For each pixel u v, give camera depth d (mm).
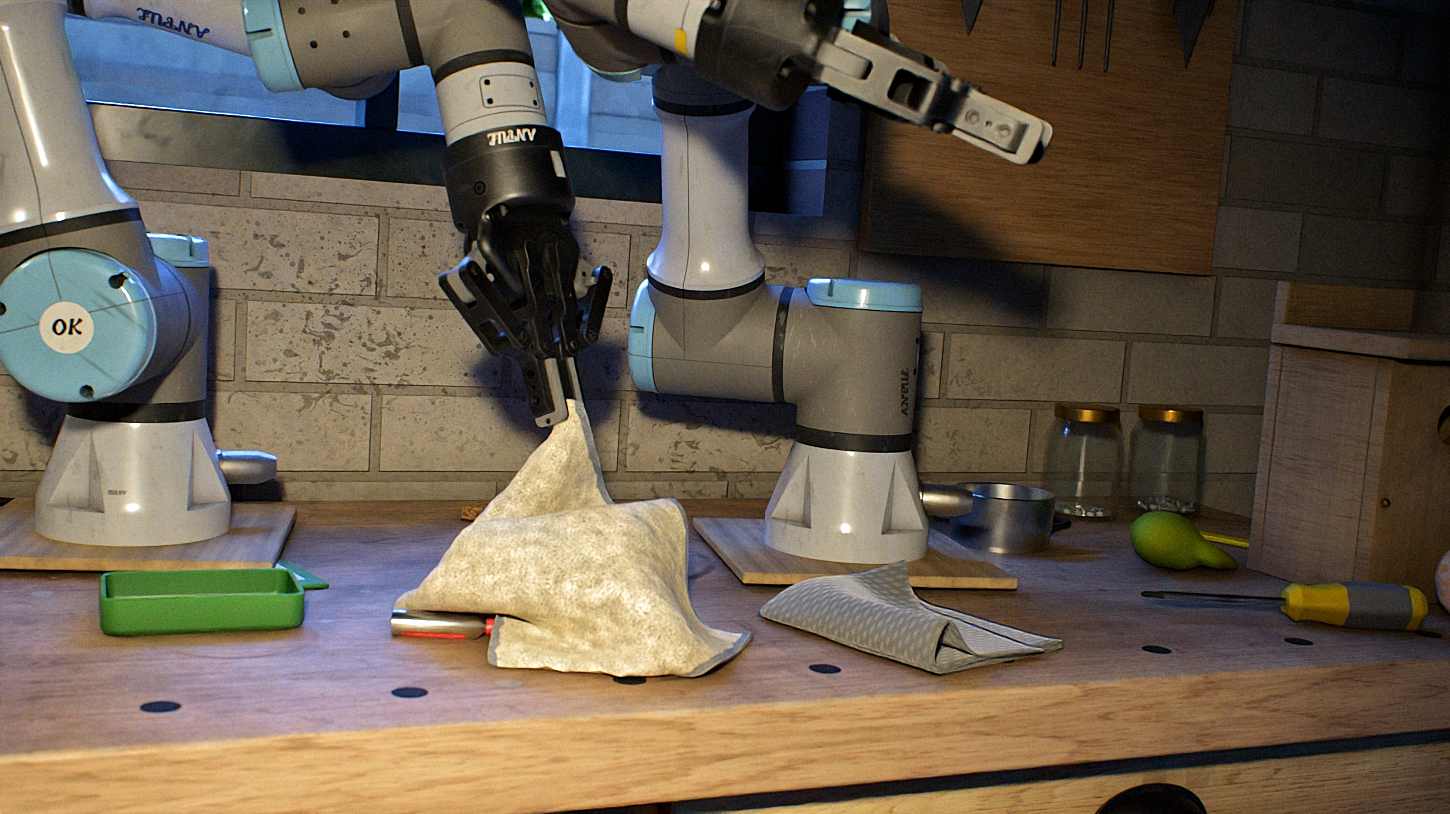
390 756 724
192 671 790
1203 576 1225
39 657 796
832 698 823
